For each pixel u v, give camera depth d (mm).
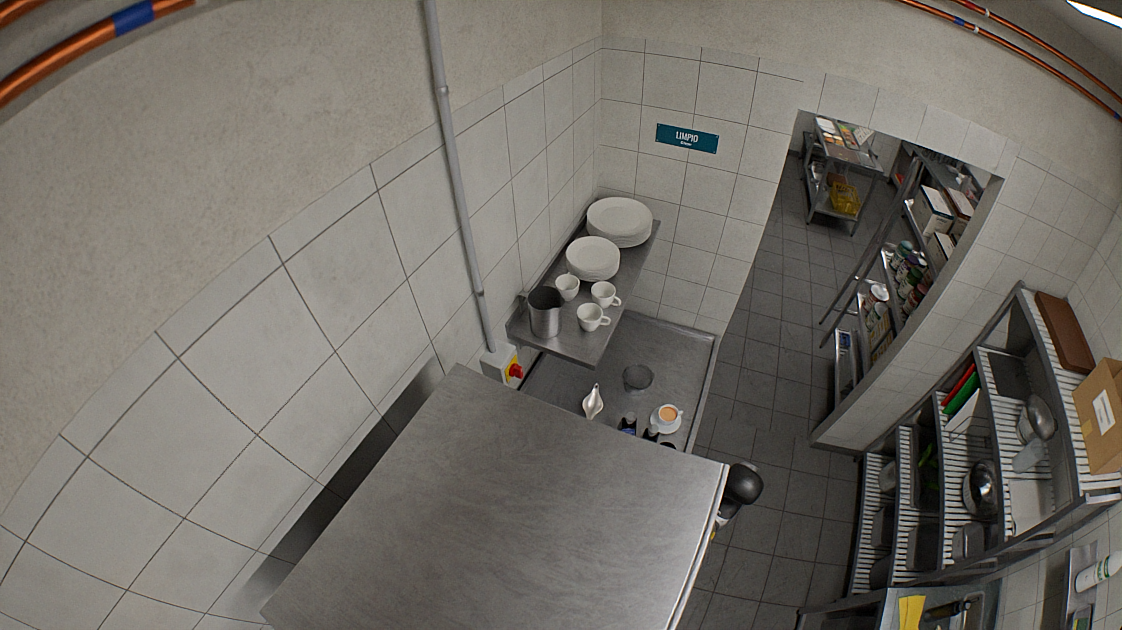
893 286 1799
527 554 468
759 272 3450
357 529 483
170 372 326
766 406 2372
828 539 1518
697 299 1830
